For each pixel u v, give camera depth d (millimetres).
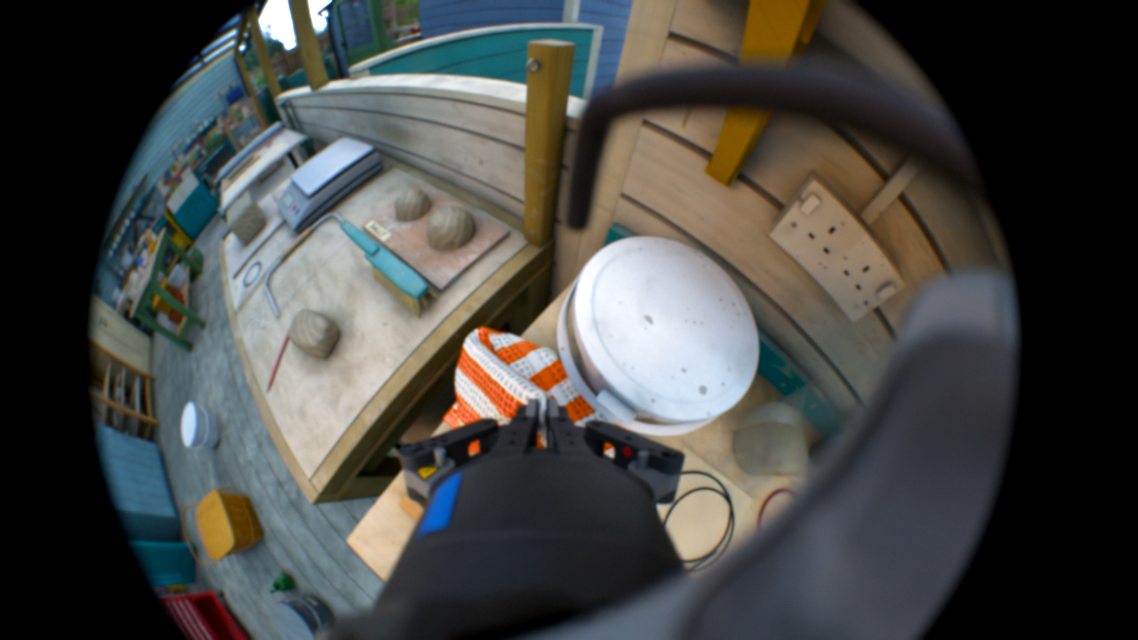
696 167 257
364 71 453
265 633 461
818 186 150
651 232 381
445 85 348
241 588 557
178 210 973
